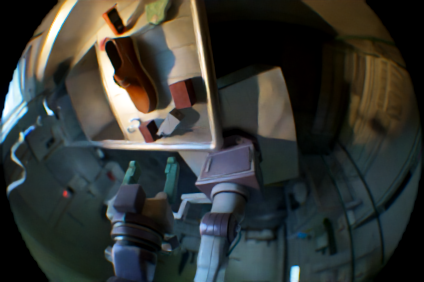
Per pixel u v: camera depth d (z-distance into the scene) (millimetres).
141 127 422
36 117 512
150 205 134
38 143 648
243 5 403
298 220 1878
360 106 608
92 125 705
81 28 135
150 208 130
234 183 365
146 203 136
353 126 758
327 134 1115
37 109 349
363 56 336
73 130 815
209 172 425
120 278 56
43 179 854
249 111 447
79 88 528
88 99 632
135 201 114
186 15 222
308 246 1234
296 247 1736
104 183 2566
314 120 1079
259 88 388
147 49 296
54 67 193
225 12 513
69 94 456
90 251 1482
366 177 538
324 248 701
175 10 213
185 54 299
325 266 634
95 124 732
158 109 426
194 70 325
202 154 622
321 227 825
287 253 2001
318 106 1013
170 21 235
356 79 488
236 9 464
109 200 2378
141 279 64
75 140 832
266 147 523
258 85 383
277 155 535
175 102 342
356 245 365
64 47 146
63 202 1264
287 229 2499
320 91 918
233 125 495
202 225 255
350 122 728
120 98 424
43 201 723
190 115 418
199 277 165
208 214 280
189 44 278
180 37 268
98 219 2133
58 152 1282
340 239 641
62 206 1207
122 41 228
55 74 254
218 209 317
